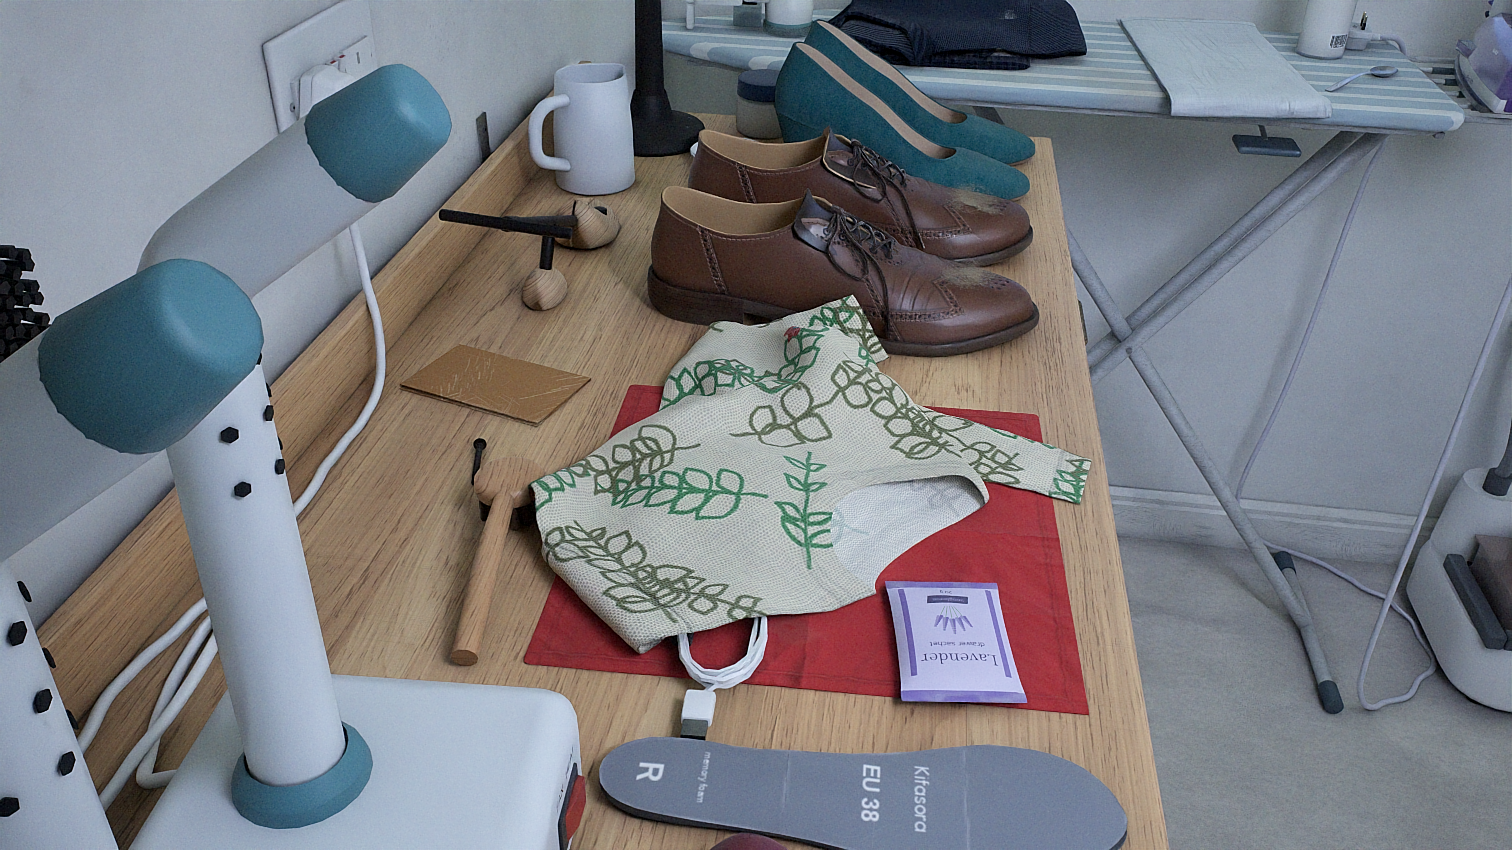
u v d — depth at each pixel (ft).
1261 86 4.664
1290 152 4.666
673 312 3.149
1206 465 5.993
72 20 1.930
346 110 1.058
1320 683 6.057
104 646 1.993
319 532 2.381
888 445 2.636
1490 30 4.838
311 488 2.468
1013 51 4.853
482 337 3.061
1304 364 6.479
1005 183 3.840
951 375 2.961
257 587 1.329
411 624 2.167
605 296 3.270
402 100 1.051
